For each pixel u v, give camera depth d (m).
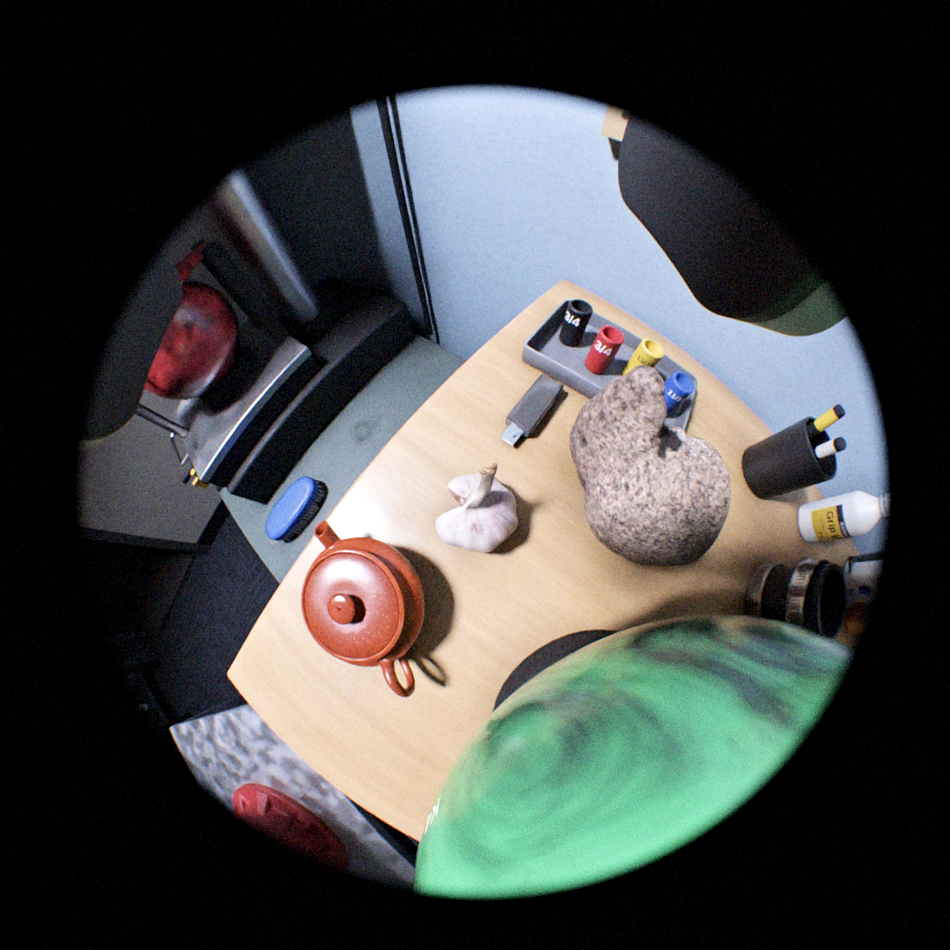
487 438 0.221
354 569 0.148
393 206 0.301
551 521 0.204
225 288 0.290
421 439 0.221
